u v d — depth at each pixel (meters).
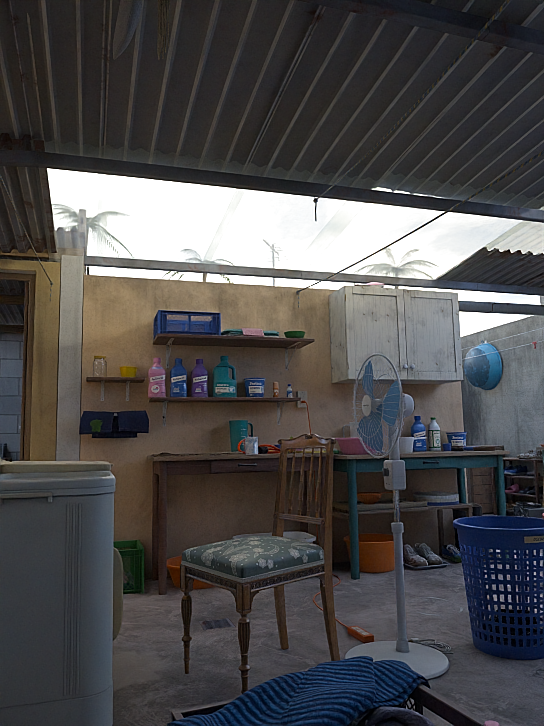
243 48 2.241
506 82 2.555
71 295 3.842
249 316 4.182
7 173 2.925
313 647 2.435
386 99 2.566
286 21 2.108
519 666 2.178
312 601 3.138
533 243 4.171
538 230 3.939
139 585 3.376
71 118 2.608
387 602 3.087
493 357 6.794
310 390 4.247
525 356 6.424
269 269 4.285
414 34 2.187
